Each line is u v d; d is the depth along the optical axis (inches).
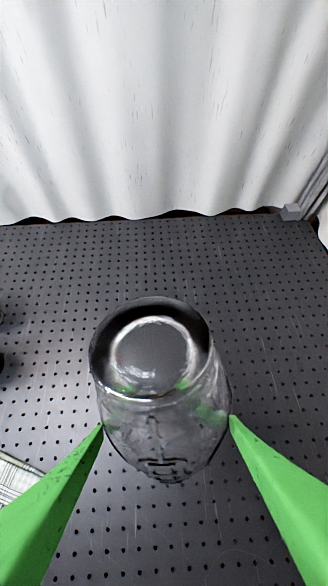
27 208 27.29
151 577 13.12
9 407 17.61
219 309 21.67
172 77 17.33
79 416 17.26
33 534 2.56
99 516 14.44
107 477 15.42
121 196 25.54
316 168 24.17
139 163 22.21
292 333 20.41
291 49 16.56
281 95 18.81
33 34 14.86
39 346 20.01
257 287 22.86
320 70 17.43
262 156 22.98
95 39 15.42
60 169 22.86
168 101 18.53
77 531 14.41
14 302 22.24
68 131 19.62
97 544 13.81
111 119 19.24
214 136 21.08
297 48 16.47
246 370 18.84
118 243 25.97
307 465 15.65
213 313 21.47
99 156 22.22
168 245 25.75
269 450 3.71
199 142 21.87
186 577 13.11
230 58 16.66
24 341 20.25
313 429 16.71
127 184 23.99
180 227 27.16
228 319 21.15
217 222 27.53
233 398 17.79
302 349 19.68
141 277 23.59
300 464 15.68
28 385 18.40
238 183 25.61
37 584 2.51
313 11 14.96
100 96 18.12
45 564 2.69
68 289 22.94
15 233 26.90
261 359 19.28
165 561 13.43
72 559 13.50
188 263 24.45
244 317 21.23
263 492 3.37
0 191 24.43
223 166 22.91
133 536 13.97
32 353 19.71
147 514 14.47
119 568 13.31
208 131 20.97
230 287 22.89
